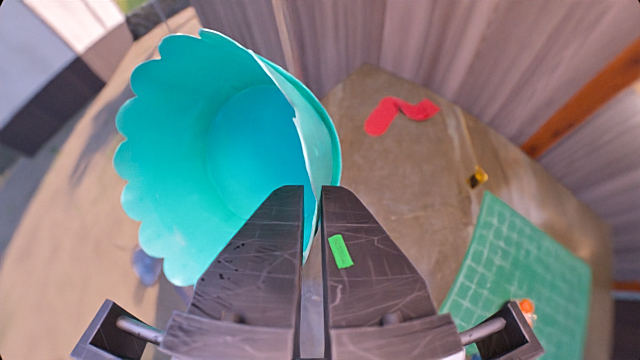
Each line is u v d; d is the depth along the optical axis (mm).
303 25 844
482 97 563
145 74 96
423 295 52
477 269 390
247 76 163
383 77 722
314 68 1084
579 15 176
